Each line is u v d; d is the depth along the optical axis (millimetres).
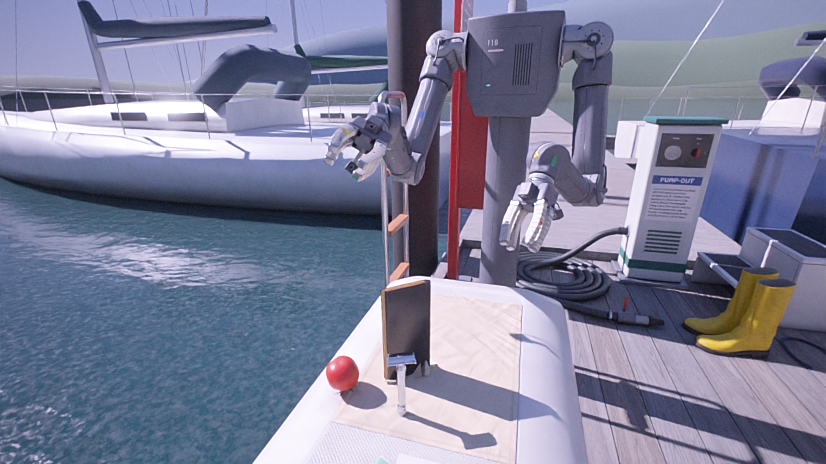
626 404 1477
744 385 1569
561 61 1182
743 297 1789
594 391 1544
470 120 1932
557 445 606
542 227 877
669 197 2221
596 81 1135
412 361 602
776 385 1568
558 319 993
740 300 1803
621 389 1553
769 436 1334
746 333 1715
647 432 1354
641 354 1762
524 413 649
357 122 812
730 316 1840
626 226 2485
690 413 1433
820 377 1610
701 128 2066
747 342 1724
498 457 567
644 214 2290
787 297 1617
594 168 1171
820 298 1868
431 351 805
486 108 1289
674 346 1817
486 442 591
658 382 1589
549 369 769
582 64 1146
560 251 2830
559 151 914
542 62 1189
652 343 1840
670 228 2276
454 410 652
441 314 942
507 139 1323
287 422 689
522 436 605
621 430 1363
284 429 666
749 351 1728
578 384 1582
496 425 622
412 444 590
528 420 636
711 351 1758
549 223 878
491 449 580
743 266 2172
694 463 1238
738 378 1608
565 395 735
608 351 1785
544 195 875
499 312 948
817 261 1817
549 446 595
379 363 770
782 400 1490
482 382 716
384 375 724
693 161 2125
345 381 664
